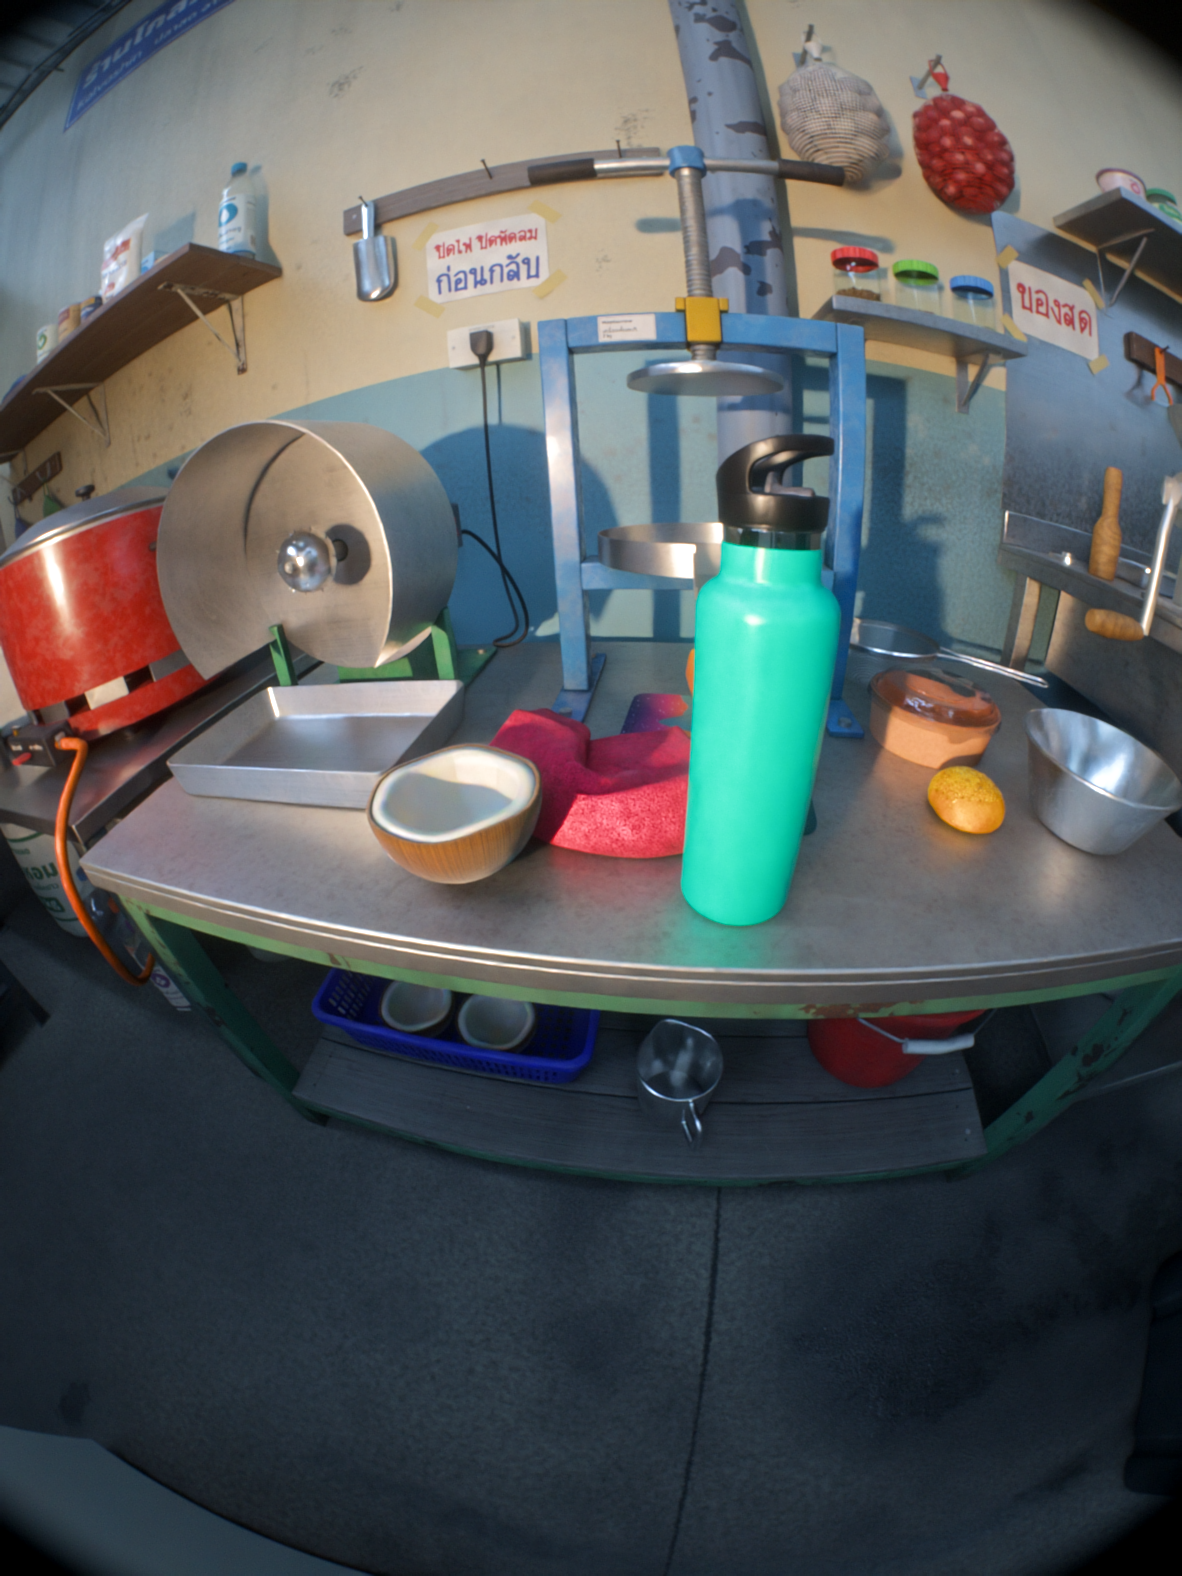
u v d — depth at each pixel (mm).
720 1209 602
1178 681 370
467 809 398
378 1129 648
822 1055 647
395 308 649
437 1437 303
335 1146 701
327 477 492
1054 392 501
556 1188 655
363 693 607
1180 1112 434
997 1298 350
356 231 549
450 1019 730
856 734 506
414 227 554
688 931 316
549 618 936
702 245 336
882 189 389
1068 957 245
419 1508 194
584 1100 661
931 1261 446
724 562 230
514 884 363
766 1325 432
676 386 442
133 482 866
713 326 377
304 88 316
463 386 725
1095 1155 470
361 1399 339
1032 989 264
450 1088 681
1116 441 496
